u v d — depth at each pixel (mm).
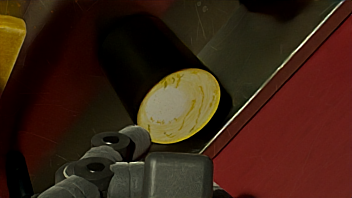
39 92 415
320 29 389
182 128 379
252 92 406
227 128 413
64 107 439
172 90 347
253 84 409
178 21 438
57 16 379
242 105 408
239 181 406
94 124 469
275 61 403
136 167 212
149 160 108
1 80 359
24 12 364
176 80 343
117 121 481
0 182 459
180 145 439
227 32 458
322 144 368
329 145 363
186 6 432
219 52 454
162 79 336
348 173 344
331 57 394
